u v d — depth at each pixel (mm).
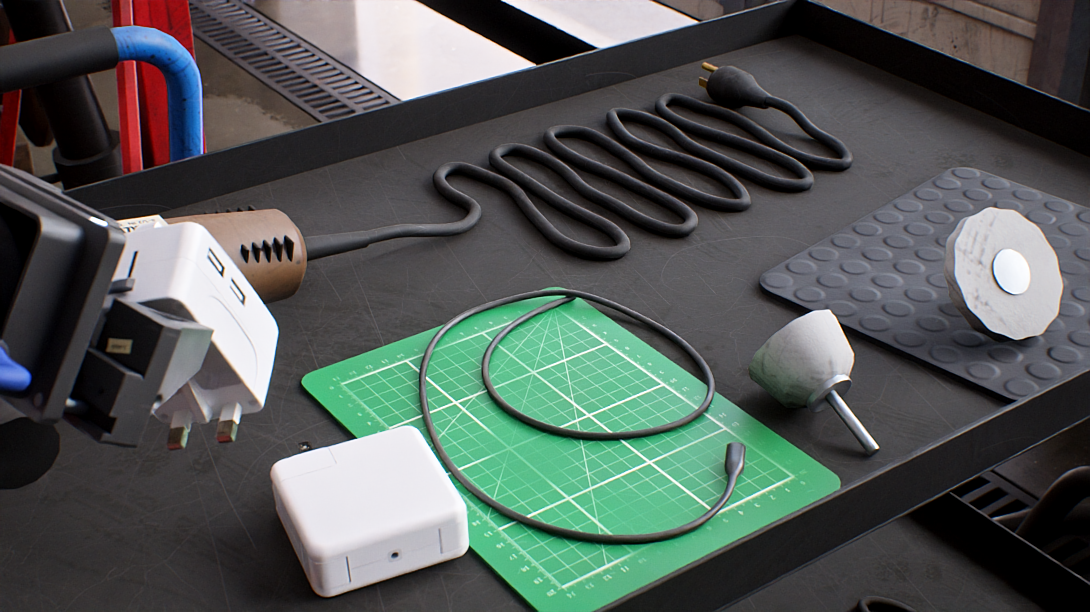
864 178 1044
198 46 3627
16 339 513
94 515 729
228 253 834
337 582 673
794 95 1167
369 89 3411
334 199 1014
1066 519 2071
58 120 2055
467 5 3875
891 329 868
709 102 1155
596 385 821
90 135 2076
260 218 860
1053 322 875
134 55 1085
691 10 2899
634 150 1082
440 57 3572
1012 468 2214
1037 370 832
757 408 807
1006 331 842
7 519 726
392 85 3427
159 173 986
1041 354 846
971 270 841
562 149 1066
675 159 1058
